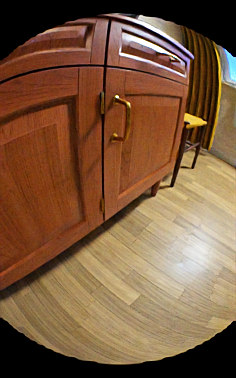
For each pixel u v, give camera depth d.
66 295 0.474
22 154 0.217
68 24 0.095
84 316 0.409
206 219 0.823
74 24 0.105
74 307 0.436
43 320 0.345
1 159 0.187
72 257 0.623
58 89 0.202
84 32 0.143
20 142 0.203
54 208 0.332
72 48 0.163
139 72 0.305
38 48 0.116
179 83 0.464
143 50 0.263
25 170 0.236
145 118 0.425
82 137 0.300
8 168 0.205
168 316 0.411
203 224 0.794
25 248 0.304
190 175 1.179
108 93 0.284
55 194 0.317
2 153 0.184
